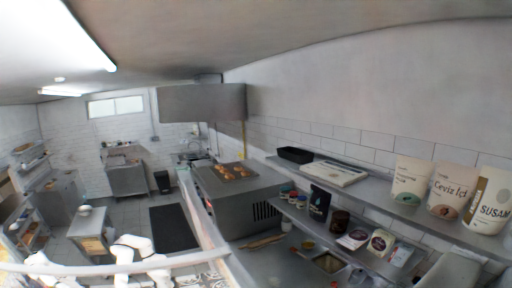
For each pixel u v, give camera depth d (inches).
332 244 37.10
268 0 21.56
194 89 74.69
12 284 14.16
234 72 90.64
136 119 147.97
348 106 42.20
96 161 138.63
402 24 25.34
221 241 22.78
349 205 45.99
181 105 73.98
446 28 19.43
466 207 21.09
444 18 18.28
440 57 22.48
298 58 52.50
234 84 81.16
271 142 73.69
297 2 22.06
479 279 14.61
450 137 24.25
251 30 35.05
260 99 74.83
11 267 8.21
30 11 9.49
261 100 74.34
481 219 14.67
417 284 16.68
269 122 72.39
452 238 16.07
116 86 108.85
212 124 135.57
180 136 167.35
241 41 43.10
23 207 67.77
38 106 105.43
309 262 48.25
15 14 8.17
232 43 44.48
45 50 22.56
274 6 23.64
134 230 105.47
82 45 22.96
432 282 15.41
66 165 126.15
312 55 47.74
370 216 40.43
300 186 62.92
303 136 57.74
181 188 146.25
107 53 36.88
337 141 46.98
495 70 15.15
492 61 15.08
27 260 20.26
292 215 50.19
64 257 65.95
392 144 34.44
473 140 20.73
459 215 18.67
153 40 34.68
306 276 42.70
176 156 161.30
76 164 130.50
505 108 15.24
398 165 27.82
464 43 17.97
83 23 18.56
